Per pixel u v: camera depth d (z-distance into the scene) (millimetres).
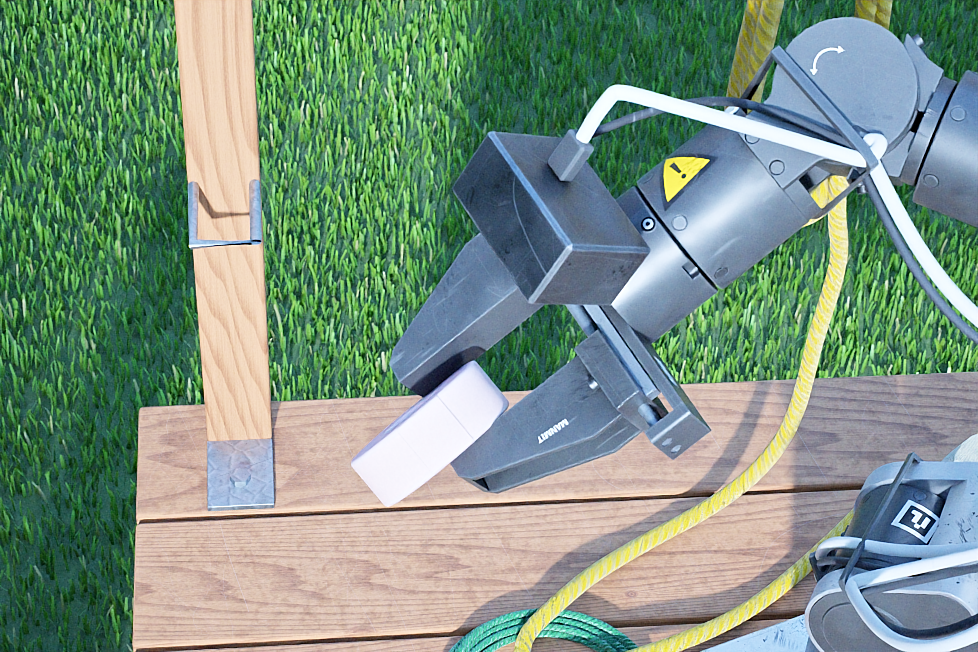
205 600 1233
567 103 2989
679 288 915
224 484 1290
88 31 3070
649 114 944
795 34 3123
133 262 2735
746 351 2650
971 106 887
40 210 2783
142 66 2988
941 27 3115
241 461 1303
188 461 1307
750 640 1209
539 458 940
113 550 2402
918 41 900
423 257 2743
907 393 1369
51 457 2481
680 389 918
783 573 1252
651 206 937
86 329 2629
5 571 2376
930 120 893
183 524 1272
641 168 2854
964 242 2806
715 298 2725
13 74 2997
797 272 2730
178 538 1264
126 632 2322
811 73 890
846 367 2645
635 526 1283
